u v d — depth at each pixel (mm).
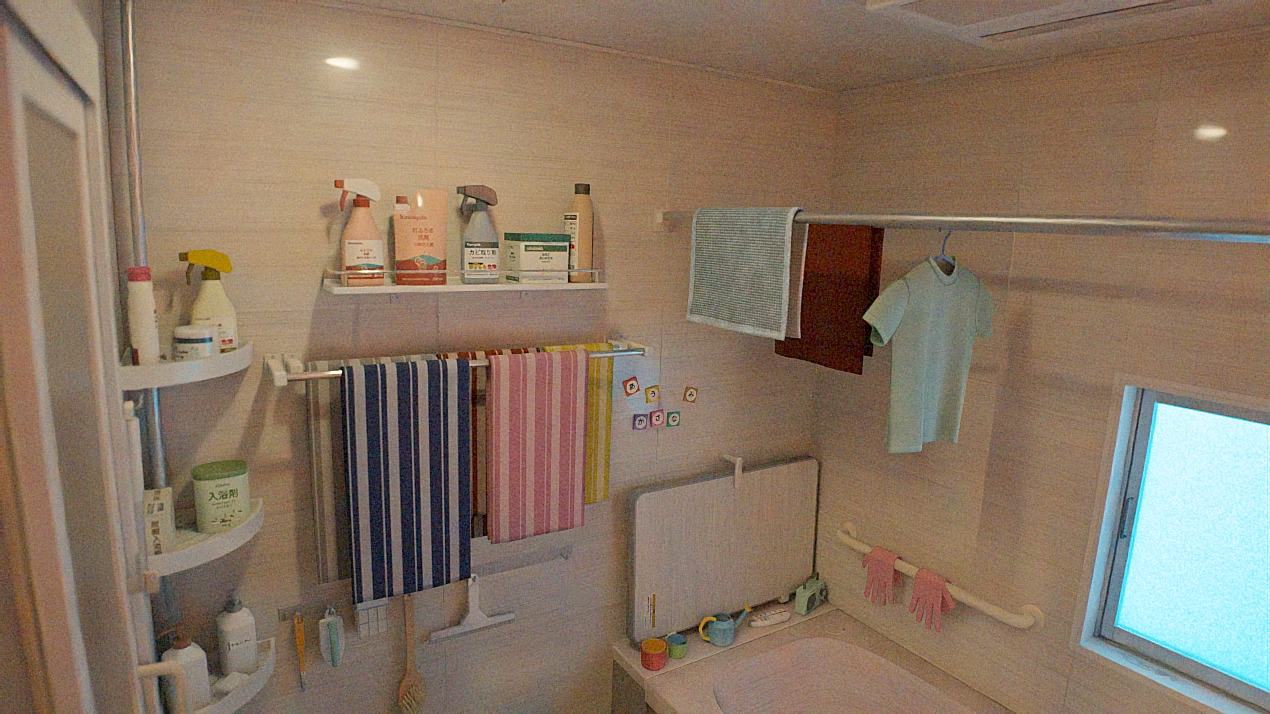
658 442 2139
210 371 1311
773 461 2366
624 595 2167
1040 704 1825
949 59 1786
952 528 2033
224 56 1389
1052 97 1711
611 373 1909
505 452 1698
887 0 1258
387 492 1560
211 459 1499
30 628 588
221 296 1403
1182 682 1565
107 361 940
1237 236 878
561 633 2066
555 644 2061
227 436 1510
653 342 2068
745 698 2065
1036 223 1100
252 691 1466
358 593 1564
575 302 1911
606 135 1877
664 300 2064
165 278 1400
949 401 1690
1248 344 1401
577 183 1752
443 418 1603
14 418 550
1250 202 1381
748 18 1526
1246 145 1378
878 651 2171
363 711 1777
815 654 2223
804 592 2356
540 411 1732
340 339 1604
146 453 1431
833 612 2397
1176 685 1554
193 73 1366
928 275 1577
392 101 1578
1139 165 1556
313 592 1662
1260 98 1350
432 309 1707
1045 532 1797
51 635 586
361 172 1568
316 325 1571
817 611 2401
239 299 1480
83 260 866
